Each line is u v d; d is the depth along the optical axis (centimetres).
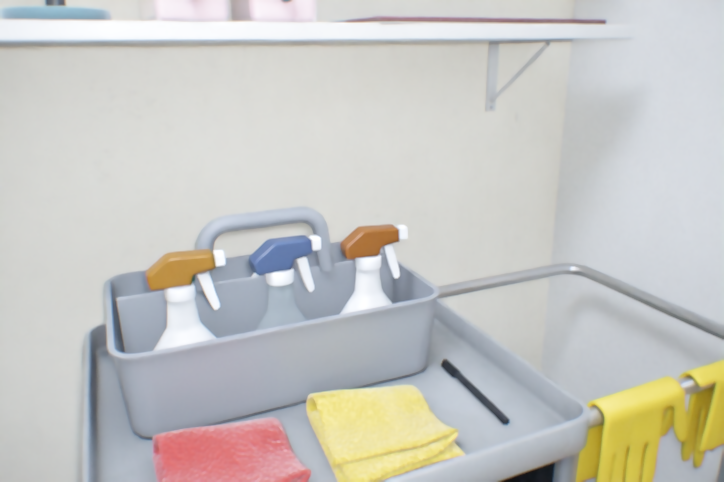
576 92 118.8
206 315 76.9
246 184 99.4
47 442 97.9
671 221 102.4
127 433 67.3
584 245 122.4
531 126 120.1
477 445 64.6
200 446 60.7
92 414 67.4
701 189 96.4
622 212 112.1
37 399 95.3
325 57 98.8
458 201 118.0
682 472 107.3
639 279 110.5
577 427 62.5
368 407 67.1
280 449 62.3
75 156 87.7
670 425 78.8
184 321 68.1
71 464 100.7
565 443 62.5
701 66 93.5
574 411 66.6
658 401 71.3
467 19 80.2
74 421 98.8
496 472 59.3
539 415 69.8
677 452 107.8
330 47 98.7
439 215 117.1
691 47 94.7
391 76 104.6
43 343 93.3
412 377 78.1
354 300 77.6
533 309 134.8
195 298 75.6
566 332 131.1
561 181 126.2
